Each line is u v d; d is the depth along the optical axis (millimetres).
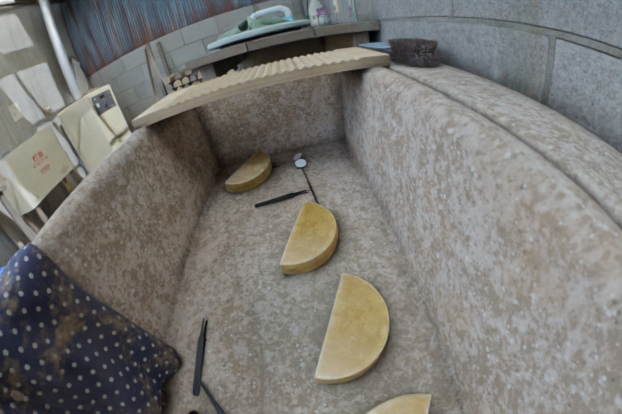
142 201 339
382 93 315
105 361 180
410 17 404
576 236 78
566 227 84
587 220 74
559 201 91
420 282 294
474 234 170
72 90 1689
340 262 369
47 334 134
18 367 92
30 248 145
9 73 1043
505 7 177
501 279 138
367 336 250
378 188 434
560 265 86
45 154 1359
